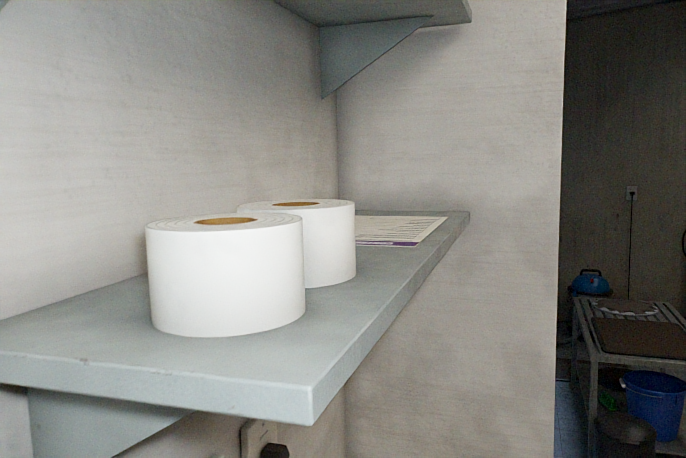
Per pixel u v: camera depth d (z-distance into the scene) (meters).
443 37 0.962
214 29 0.631
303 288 0.371
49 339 0.332
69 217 0.436
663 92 4.589
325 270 0.446
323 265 0.445
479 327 1.011
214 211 0.638
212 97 0.630
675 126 4.595
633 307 3.277
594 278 4.513
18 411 0.397
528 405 1.001
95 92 0.460
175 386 0.279
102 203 0.470
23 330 0.351
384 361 1.079
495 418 1.024
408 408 1.076
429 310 1.036
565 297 5.050
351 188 1.053
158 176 0.540
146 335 0.335
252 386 0.264
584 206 4.896
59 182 0.427
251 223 0.354
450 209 0.998
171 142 0.559
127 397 0.289
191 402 0.277
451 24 0.932
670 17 4.505
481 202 0.979
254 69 0.725
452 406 1.047
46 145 0.415
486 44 0.941
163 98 0.545
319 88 0.952
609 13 4.637
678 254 4.714
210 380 0.271
